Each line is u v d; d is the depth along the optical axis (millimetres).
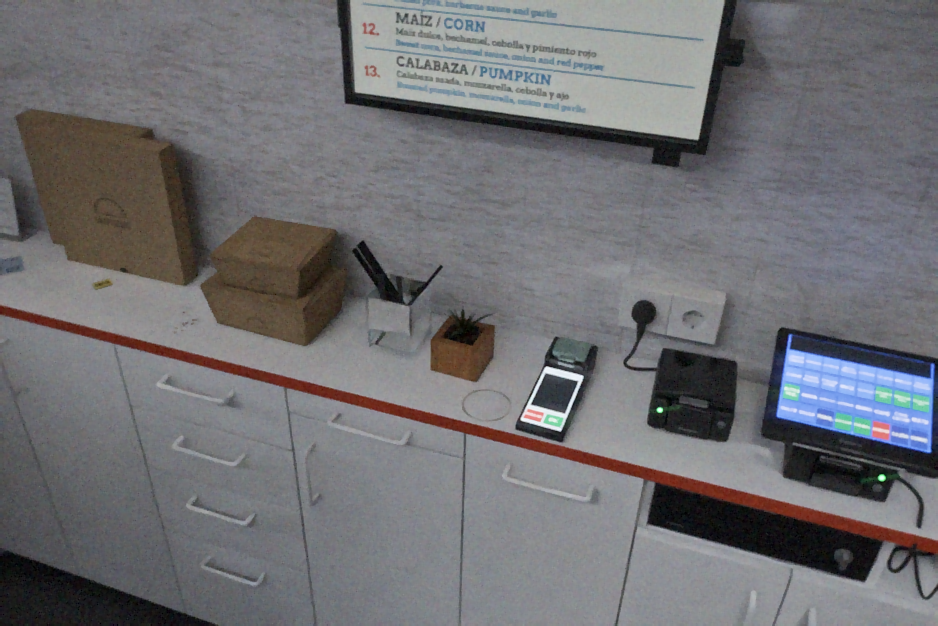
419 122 1398
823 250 1274
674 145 1176
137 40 1508
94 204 1631
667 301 1370
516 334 1545
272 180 1570
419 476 1439
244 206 1628
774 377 1232
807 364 1236
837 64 1131
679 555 1324
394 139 1432
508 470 1334
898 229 1219
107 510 1859
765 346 1395
